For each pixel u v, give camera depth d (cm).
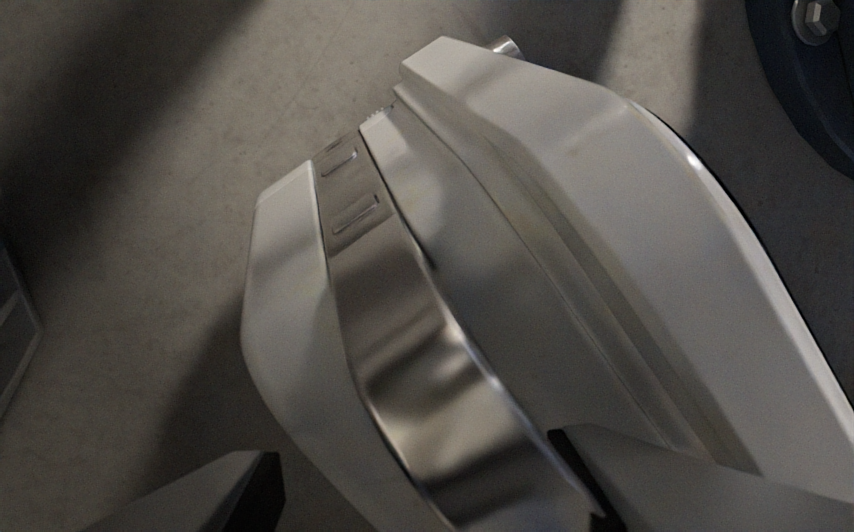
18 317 14.3
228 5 16.8
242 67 17.1
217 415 17.0
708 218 8.1
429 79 14.1
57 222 15.1
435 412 6.8
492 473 6.6
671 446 10.6
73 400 15.4
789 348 8.6
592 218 7.9
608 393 10.4
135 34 15.8
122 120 15.8
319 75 18.0
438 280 8.5
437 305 7.5
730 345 8.3
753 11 23.3
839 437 9.1
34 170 14.9
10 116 14.6
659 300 7.9
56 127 15.1
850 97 23.7
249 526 6.9
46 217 15.0
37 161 14.9
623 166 8.1
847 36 22.7
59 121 15.1
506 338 9.8
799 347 8.7
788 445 8.8
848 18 22.5
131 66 15.8
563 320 10.0
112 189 15.7
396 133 14.1
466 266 9.7
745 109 23.9
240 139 17.1
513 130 9.2
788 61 22.9
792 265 25.1
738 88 23.7
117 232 15.8
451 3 19.4
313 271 10.0
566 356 10.1
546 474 6.8
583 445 8.8
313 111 17.9
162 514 6.3
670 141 8.9
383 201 11.1
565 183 8.1
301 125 17.8
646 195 8.0
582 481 8.0
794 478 8.9
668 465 7.8
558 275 9.7
